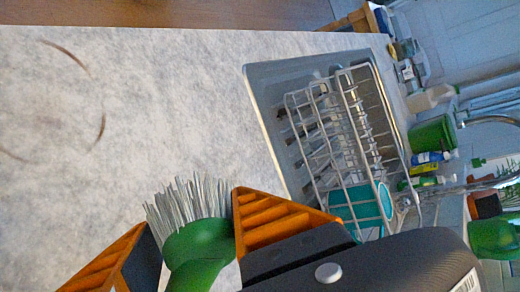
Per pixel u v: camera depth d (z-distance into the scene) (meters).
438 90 1.679
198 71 0.502
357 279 0.076
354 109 1.063
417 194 0.999
